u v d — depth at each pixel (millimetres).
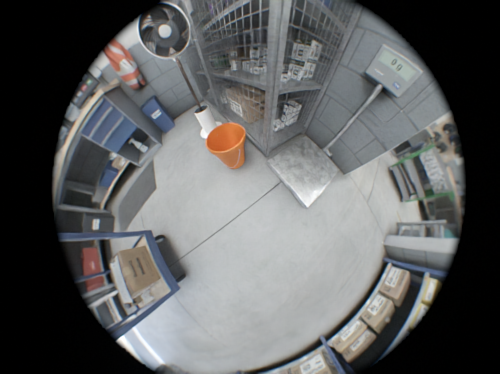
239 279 496
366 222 583
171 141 860
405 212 558
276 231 598
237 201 656
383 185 695
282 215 629
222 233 592
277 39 92
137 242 340
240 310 406
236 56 447
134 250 257
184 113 1045
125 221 545
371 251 490
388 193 662
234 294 454
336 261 509
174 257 512
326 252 539
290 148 692
